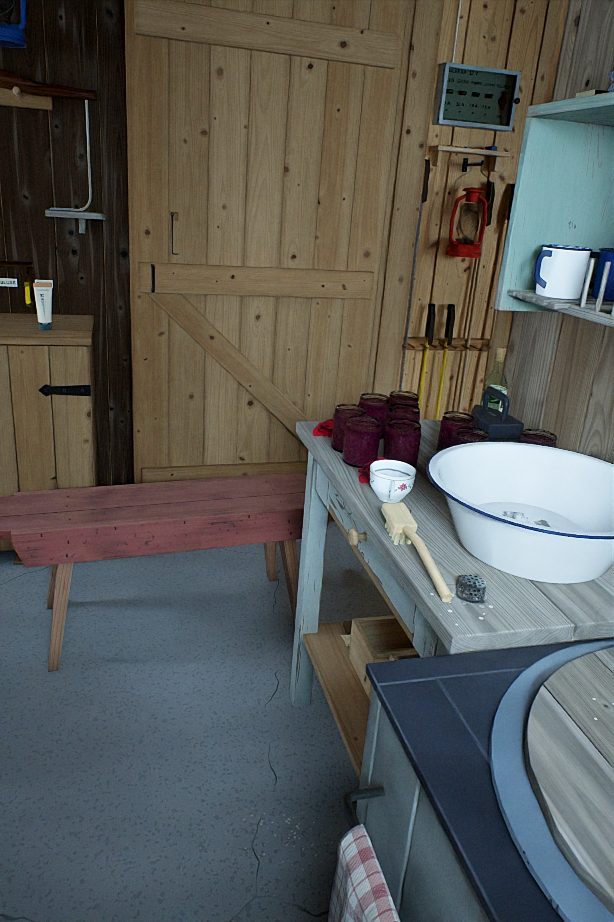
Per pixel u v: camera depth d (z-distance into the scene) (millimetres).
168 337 2458
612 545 964
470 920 618
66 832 1481
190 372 2525
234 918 1334
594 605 975
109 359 2654
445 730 752
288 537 2089
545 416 1613
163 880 1395
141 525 1928
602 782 669
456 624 906
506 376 1773
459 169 2718
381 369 2766
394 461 1286
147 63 2136
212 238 2377
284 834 1514
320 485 1606
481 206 2798
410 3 2310
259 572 2531
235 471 2695
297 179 2385
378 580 1244
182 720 1811
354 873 718
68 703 1839
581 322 1480
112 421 2744
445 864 665
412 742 732
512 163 2761
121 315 2606
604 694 791
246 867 1435
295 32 2200
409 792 747
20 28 2123
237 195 2349
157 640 2116
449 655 876
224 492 2154
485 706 792
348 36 2247
